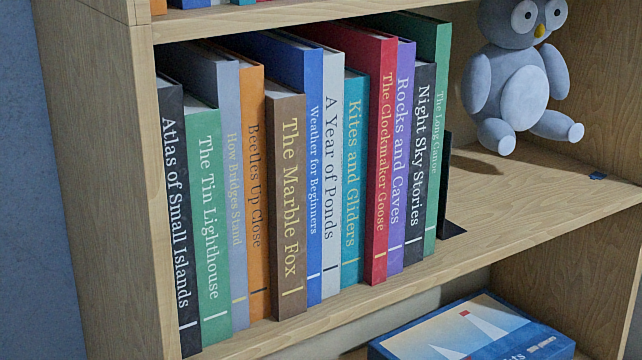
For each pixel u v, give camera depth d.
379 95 0.750
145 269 0.660
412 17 0.832
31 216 0.887
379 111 0.758
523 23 0.985
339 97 0.734
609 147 1.140
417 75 0.785
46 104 0.851
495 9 0.999
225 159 0.682
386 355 1.194
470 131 1.256
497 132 1.020
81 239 0.845
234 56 0.715
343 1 0.658
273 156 0.704
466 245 0.936
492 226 0.984
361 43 0.755
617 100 1.109
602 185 1.106
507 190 1.088
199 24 0.586
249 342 0.749
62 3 0.685
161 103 0.614
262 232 0.744
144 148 0.592
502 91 1.039
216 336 0.744
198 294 0.713
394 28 0.843
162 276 0.645
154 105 0.584
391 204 0.824
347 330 1.253
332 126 0.742
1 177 0.850
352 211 0.807
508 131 1.020
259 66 0.674
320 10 0.648
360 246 0.834
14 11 0.796
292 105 0.692
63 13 0.690
